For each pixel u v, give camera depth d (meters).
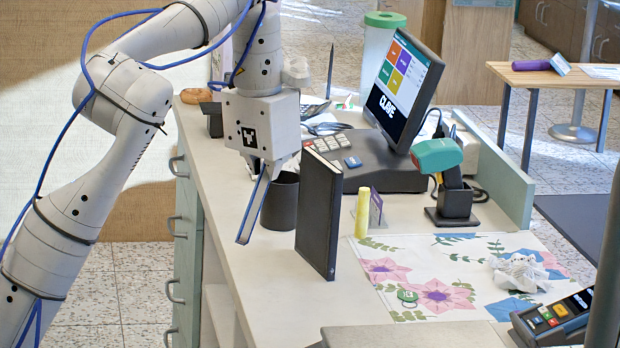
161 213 4.405
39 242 1.418
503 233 2.407
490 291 2.144
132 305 3.941
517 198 2.445
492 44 6.321
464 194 2.418
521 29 8.288
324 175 2.109
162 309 3.930
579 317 1.915
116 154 1.397
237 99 1.690
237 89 1.694
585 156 5.746
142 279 4.132
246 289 2.086
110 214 4.365
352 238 2.329
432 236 2.367
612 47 6.759
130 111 1.383
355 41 7.590
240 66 1.649
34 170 4.244
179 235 2.989
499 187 2.544
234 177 2.603
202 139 2.827
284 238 2.309
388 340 1.822
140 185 4.349
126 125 1.387
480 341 1.839
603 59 6.876
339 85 6.604
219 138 2.842
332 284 2.130
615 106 6.621
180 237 2.991
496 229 2.426
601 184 5.383
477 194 2.585
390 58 2.710
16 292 1.430
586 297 1.950
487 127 6.071
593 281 4.374
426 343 1.821
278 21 1.648
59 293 1.449
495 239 2.373
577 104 5.967
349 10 8.445
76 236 1.423
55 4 4.049
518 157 5.658
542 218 4.937
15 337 1.442
